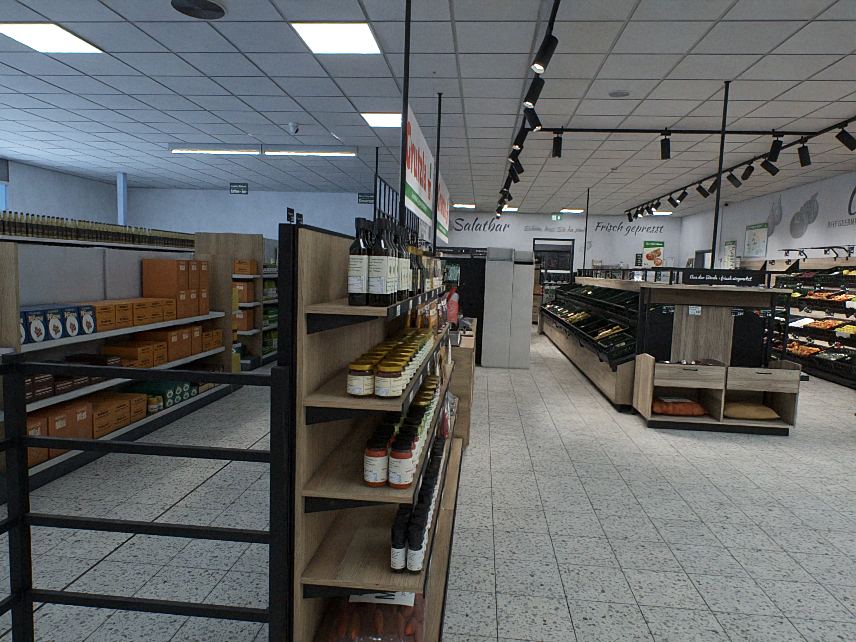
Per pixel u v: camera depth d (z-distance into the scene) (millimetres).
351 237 2135
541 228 17728
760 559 2834
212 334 5672
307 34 4484
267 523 3036
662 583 2581
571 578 2596
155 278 4980
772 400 5402
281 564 1620
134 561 2609
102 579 2455
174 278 4965
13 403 1648
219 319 5897
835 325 8390
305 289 1619
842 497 3690
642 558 2803
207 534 1641
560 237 17702
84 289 4308
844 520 3335
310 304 1673
